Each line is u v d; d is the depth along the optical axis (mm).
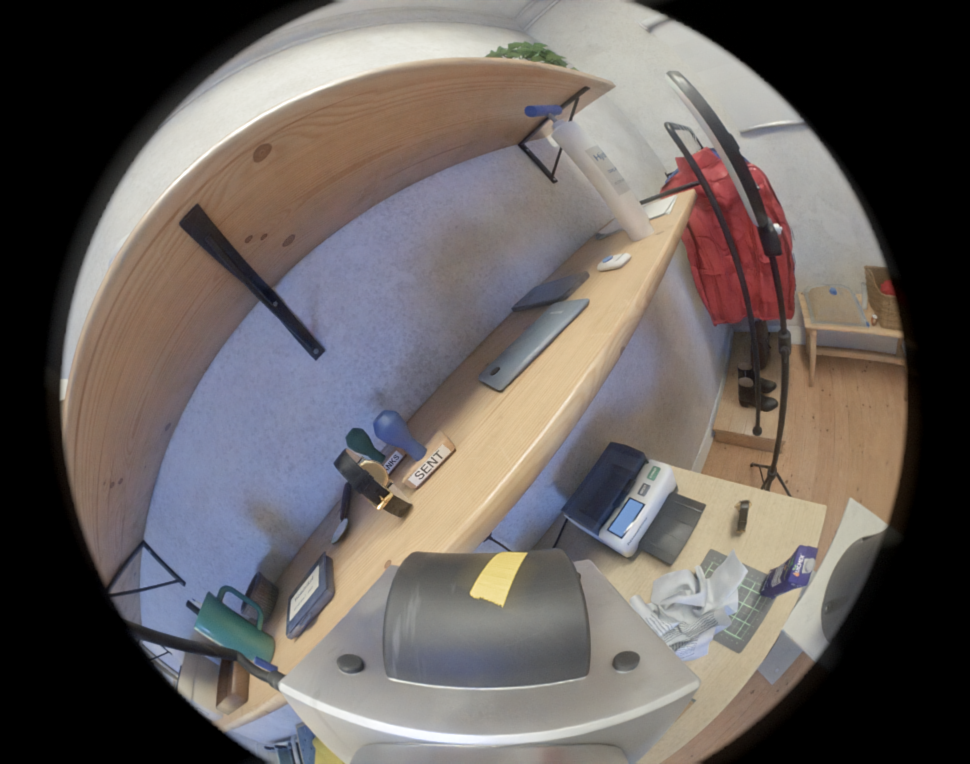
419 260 417
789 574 94
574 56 480
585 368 202
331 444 383
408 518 213
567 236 555
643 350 717
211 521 269
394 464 311
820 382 620
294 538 353
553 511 604
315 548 306
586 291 320
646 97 532
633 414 714
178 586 182
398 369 423
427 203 406
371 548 212
